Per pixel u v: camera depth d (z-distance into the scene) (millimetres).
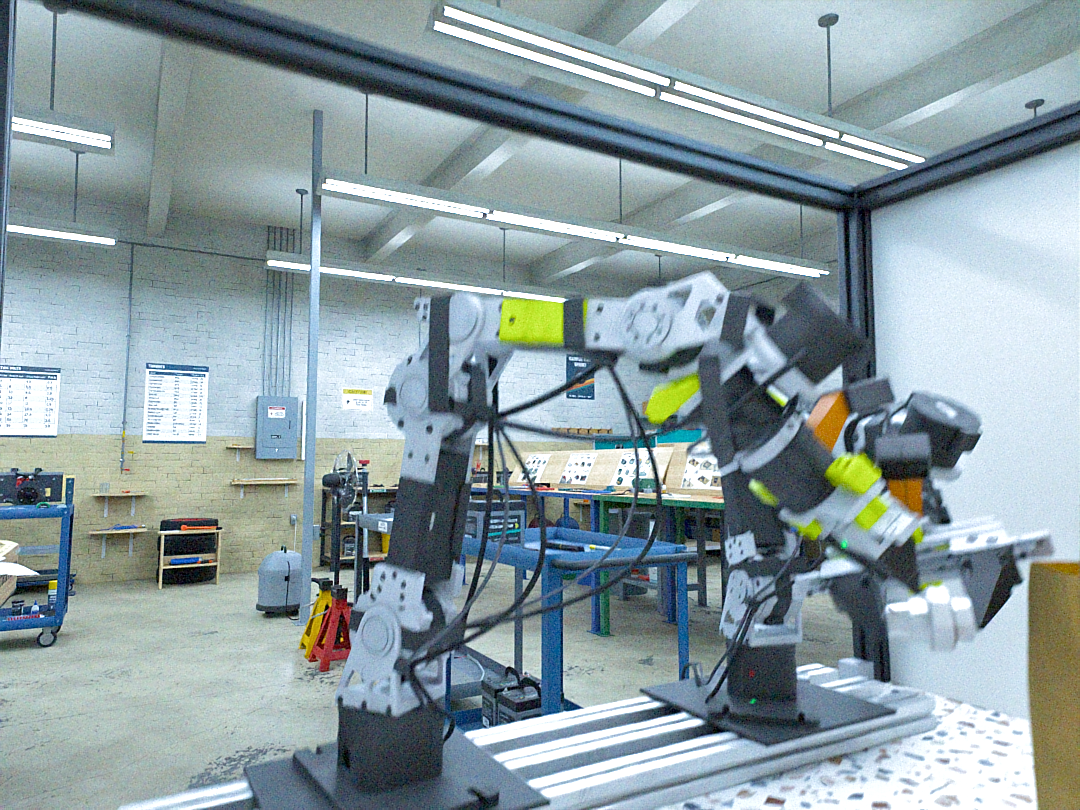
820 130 4201
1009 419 1081
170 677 3899
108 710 3392
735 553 978
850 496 538
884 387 600
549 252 9097
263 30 794
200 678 3873
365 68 839
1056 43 4255
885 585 680
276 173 6677
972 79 4656
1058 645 585
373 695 694
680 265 9696
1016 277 1083
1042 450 1043
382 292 8697
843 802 787
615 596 6210
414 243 8736
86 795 2530
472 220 5661
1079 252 1017
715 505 3875
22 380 6952
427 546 694
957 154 1125
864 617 629
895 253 1247
